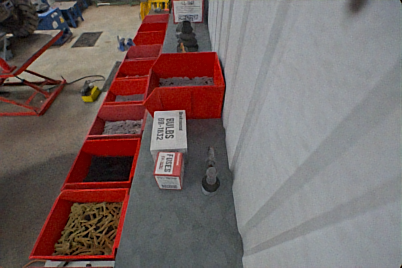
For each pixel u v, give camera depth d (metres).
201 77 0.461
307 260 0.096
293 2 0.115
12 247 1.620
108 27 4.883
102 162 0.434
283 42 0.128
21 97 2.995
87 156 0.432
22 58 2.165
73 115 2.710
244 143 0.237
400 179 0.055
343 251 0.072
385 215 0.056
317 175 0.095
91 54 3.920
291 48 0.109
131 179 0.336
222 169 0.320
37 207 1.850
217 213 0.272
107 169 0.420
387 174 0.060
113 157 0.429
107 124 0.500
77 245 0.314
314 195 0.097
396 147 0.057
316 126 0.088
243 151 0.242
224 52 0.354
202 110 0.380
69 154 2.263
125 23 5.054
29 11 2.322
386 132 0.060
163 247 0.245
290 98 0.111
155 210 0.276
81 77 3.356
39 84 3.212
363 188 0.069
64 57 3.849
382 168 0.061
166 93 0.340
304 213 0.106
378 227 0.058
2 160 2.215
